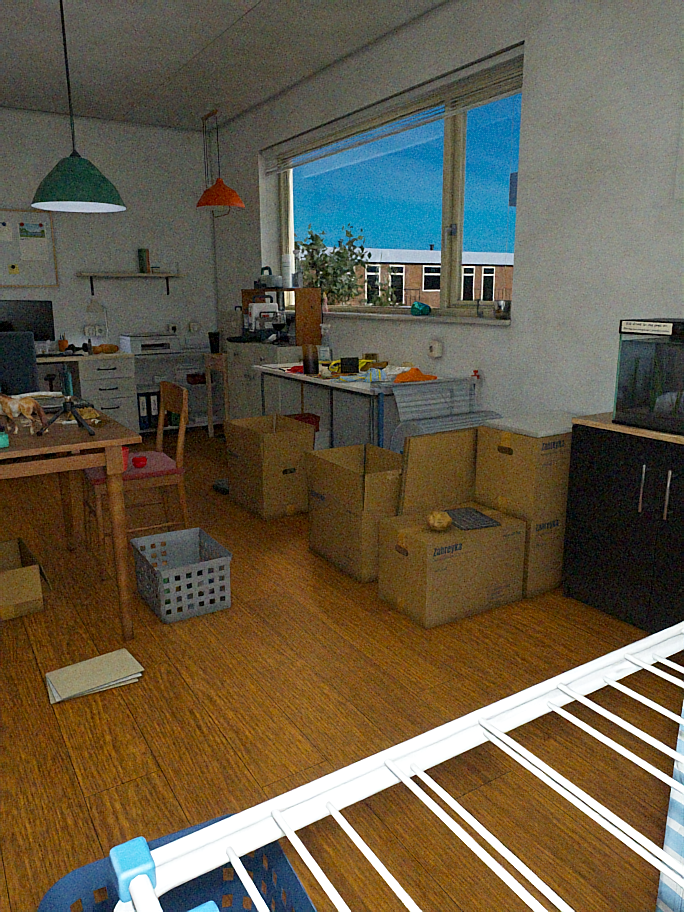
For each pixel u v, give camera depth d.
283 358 4.638
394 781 0.416
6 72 4.427
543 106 2.983
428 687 2.134
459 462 2.880
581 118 2.828
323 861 1.484
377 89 3.958
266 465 3.651
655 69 2.533
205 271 6.321
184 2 3.381
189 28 3.713
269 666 2.260
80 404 2.770
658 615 2.378
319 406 4.864
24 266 5.510
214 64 4.299
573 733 1.907
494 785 1.708
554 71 2.911
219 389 6.200
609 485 2.482
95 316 5.885
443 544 2.463
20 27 3.683
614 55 2.666
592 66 2.754
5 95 4.938
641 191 2.643
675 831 0.609
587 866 1.466
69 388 2.224
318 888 1.416
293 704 2.050
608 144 2.738
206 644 2.404
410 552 2.526
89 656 2.330
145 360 6.149
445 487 2.885
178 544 2.916
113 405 5.446
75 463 2.215
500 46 3.143
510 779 1.729
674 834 0.610
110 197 2.489
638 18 2.564
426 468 2.789
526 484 2.671
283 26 3.693
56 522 3.701
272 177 5.438
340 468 2.903
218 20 3.606
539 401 3.220
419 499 2.826
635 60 2.595
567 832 1.559
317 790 0.383
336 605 2.697
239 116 5.532
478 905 1.375
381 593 2.747
